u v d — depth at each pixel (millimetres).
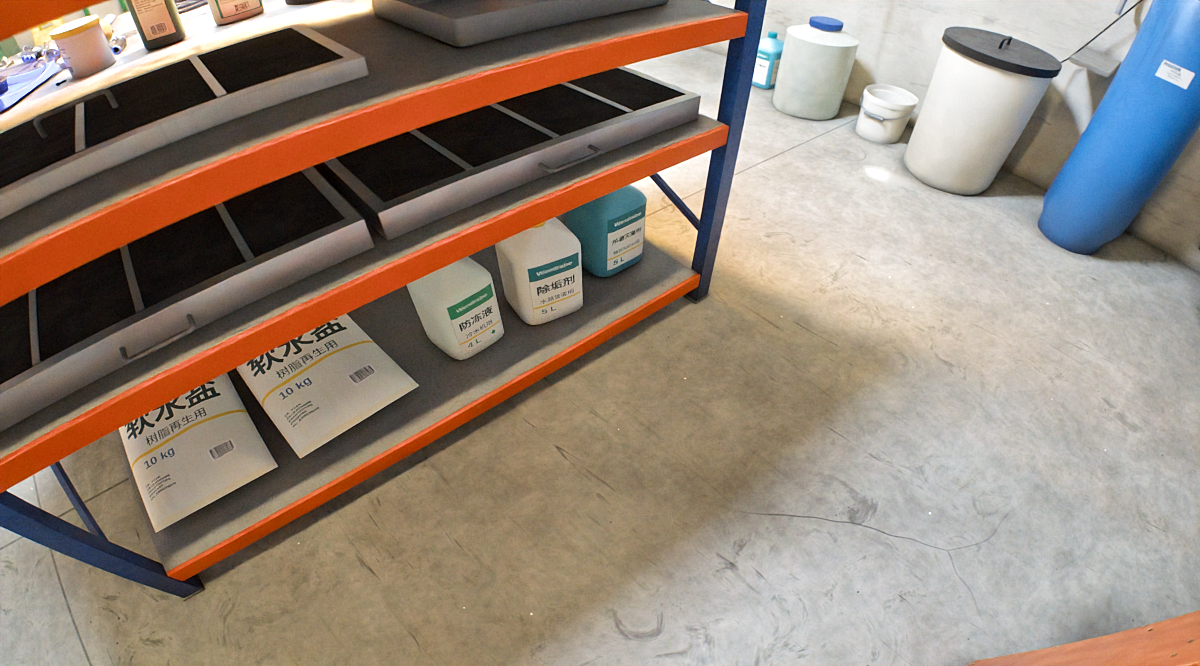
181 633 801
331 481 980
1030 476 1124
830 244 1730
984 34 1737
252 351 679
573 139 920
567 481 1130
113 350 582
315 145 573
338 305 737
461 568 976
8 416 506
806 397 1301
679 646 878
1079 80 1733
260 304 698
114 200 460
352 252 768
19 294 418
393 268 765
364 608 898
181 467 887
